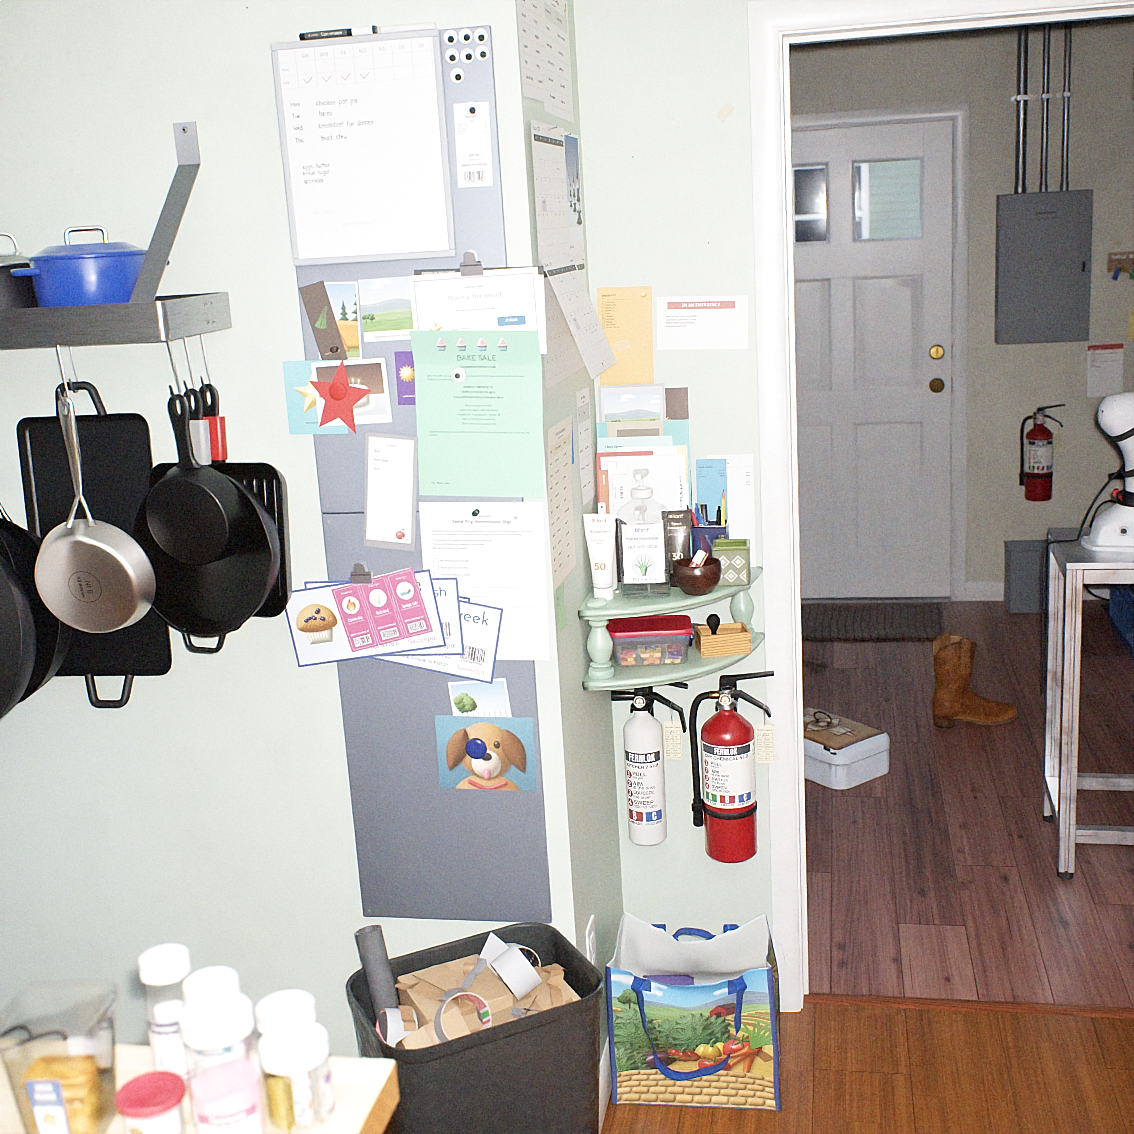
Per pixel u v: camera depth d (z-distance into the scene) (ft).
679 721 9.549
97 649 8.304
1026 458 19.252
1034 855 12.242
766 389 9.020
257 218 7.633
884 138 18.845
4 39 7.648
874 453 19.913
